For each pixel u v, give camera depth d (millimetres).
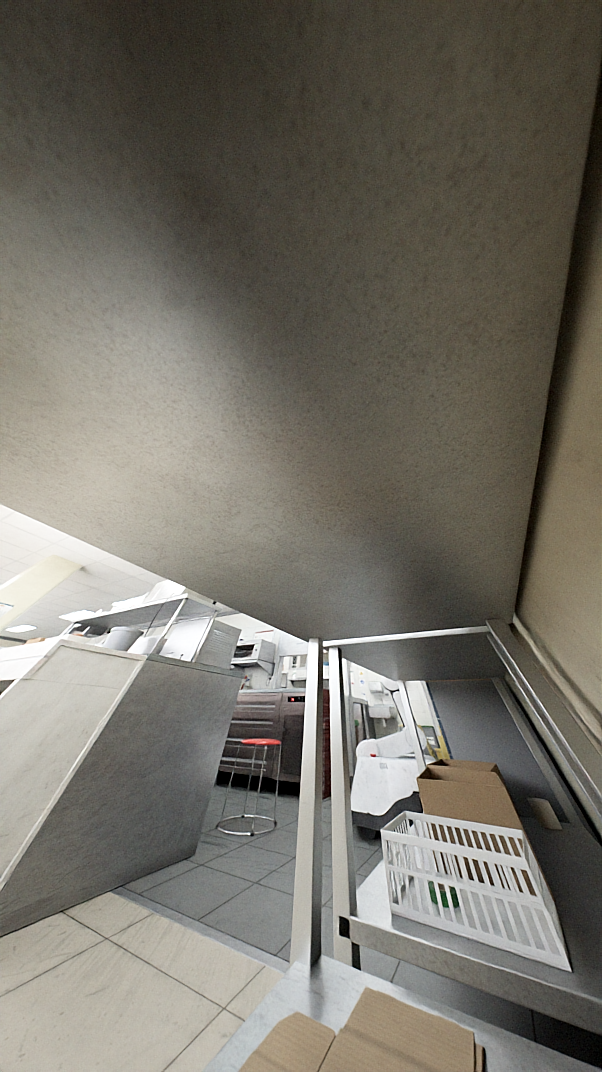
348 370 198
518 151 121
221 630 1805
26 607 3014
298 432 242
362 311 169
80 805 862
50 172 129
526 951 397
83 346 190
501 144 119
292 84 109
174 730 1210
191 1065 427
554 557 356
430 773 935
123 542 403
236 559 437
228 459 269
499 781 811
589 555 284
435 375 199
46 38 103
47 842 775
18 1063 423
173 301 168
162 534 383
